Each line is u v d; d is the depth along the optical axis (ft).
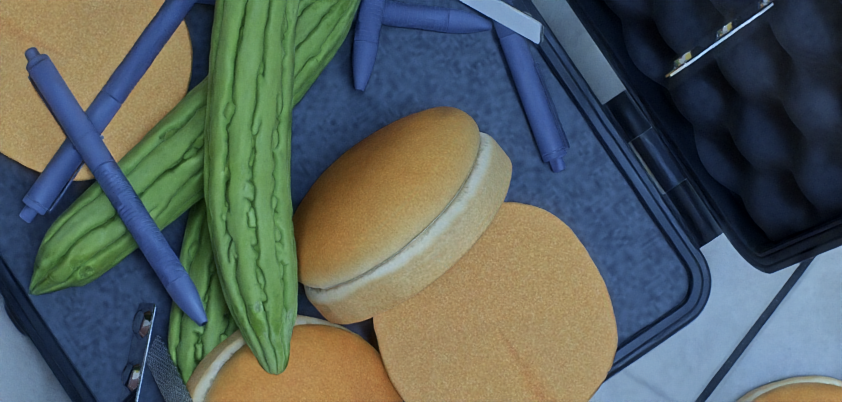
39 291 3.164
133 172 3.105
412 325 3.157
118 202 3.068
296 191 3.303
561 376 3.152
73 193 3.304
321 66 3.160
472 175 3.028
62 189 3.304
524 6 3.292
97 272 3.136
